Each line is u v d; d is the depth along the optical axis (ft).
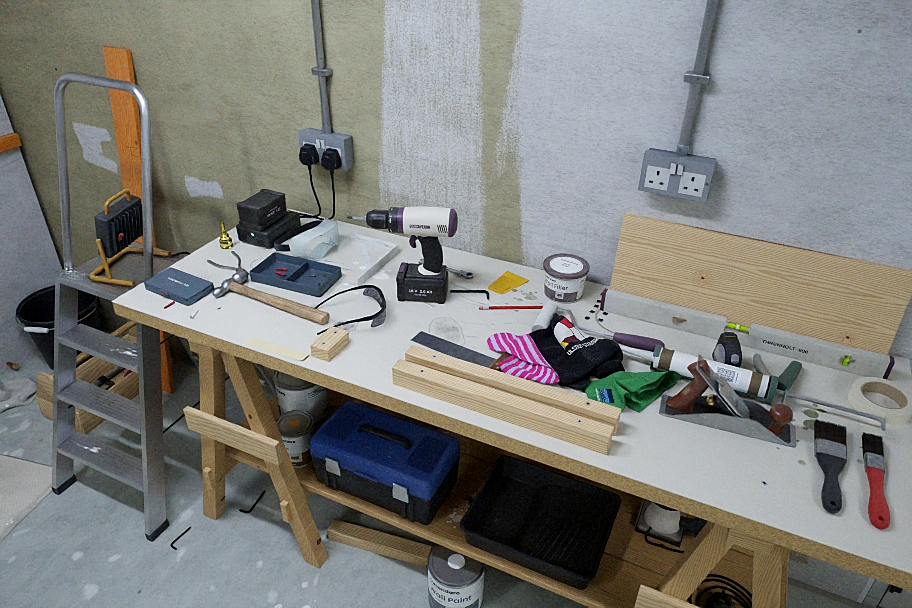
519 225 5.722
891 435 4.166
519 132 5.305
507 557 5.411
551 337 4.954
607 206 5.290
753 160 4.654
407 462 5.601
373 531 6.532
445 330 5.035
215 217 7.335
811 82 4.275
